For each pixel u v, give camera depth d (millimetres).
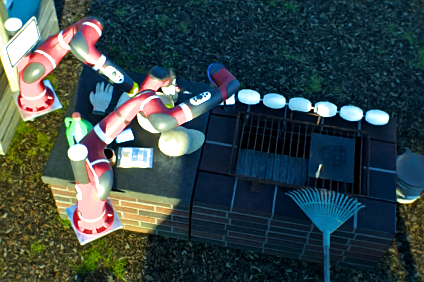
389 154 3519
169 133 3404
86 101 3619
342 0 4978
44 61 3274
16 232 3667
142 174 3353
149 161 3379
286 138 3717
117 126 2951
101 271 3555
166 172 3368
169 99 3537
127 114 2939
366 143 3555
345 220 3145
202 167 3406
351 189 3691
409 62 4624
